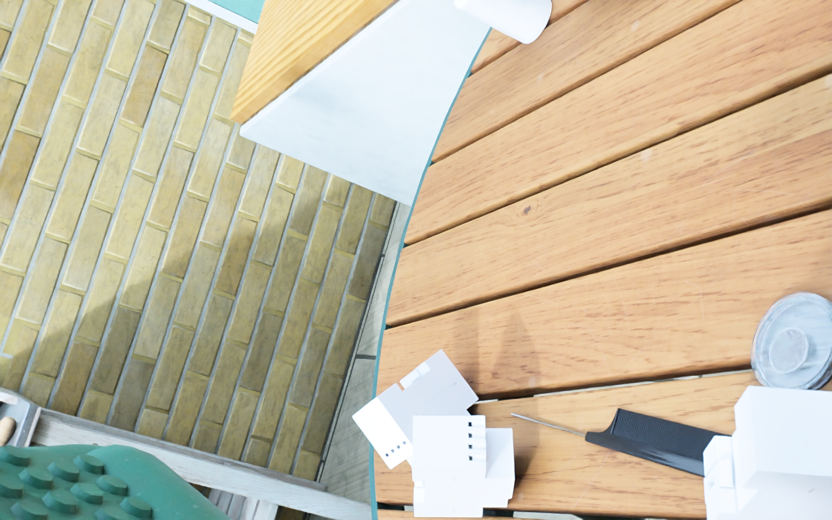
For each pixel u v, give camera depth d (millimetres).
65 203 2499
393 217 2913
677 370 582
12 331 2430
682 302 594
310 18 1367
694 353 570
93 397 2508
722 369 561
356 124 1455
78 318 2503
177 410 2603
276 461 2720
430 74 1254
